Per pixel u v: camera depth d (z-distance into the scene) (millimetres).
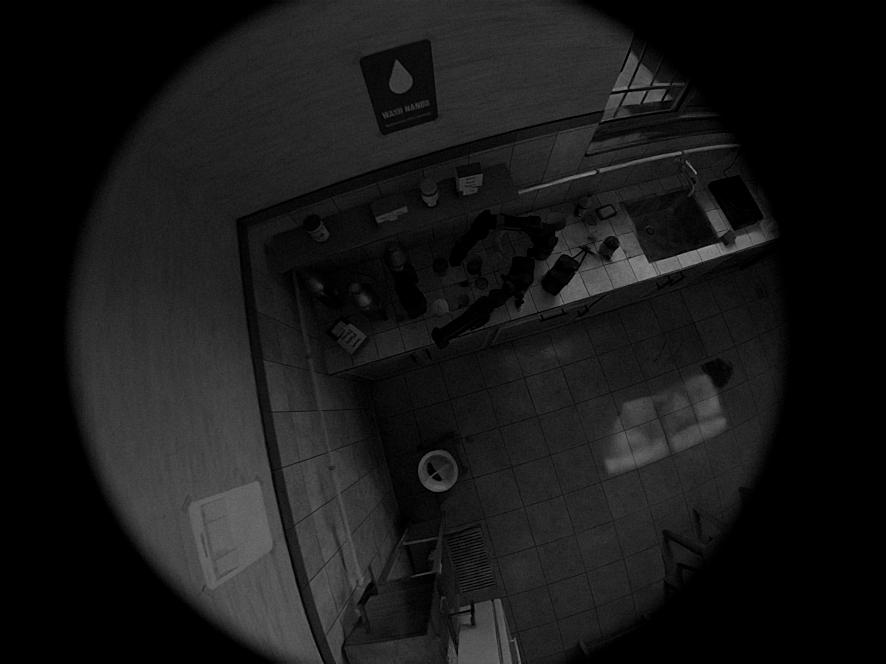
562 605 2050
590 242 1768
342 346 1699
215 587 626
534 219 1421
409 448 2421
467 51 858
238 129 891
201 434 774
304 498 1145
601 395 2363
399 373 2559
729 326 2360
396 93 940
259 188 1144
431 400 2485
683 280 2152
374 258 1883
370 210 1391
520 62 929
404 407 2494
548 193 1716
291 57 741
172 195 889
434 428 2436
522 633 2030
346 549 1320
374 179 1271
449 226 1776
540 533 2190
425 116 1054
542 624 2031
